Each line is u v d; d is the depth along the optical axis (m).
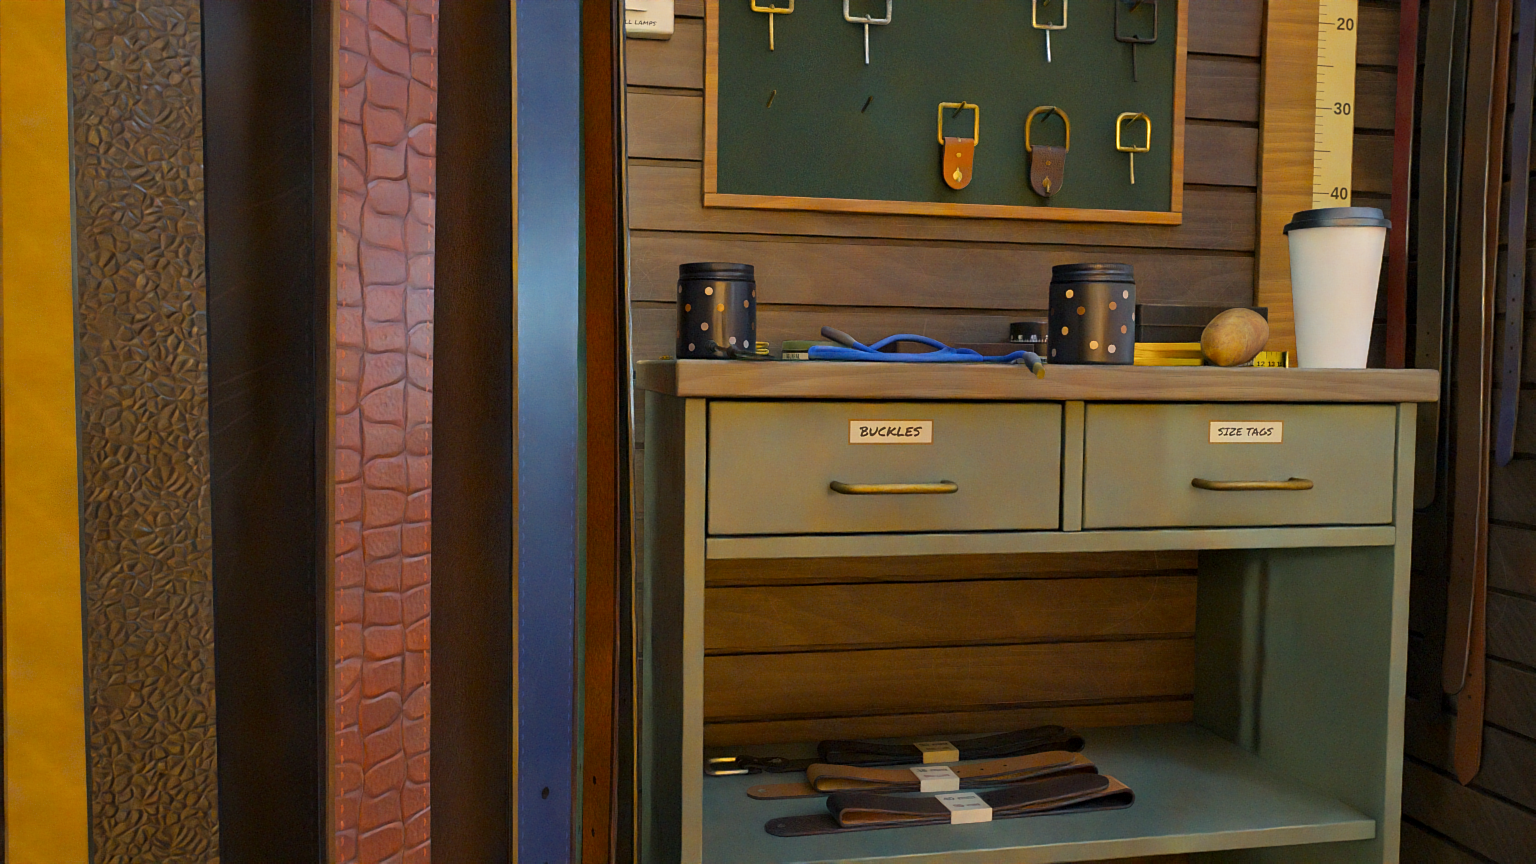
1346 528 1.061
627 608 0.476
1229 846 1.065
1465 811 1.331
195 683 0.293
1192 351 1.123
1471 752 1.290
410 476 0.325
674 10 1.235
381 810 0.323
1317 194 1.381
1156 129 1.337
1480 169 1.247
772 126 1.250
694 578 0.945
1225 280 1.377
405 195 0.319
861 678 1.313
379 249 0.313
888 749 1.240
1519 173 1.201
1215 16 1.358
